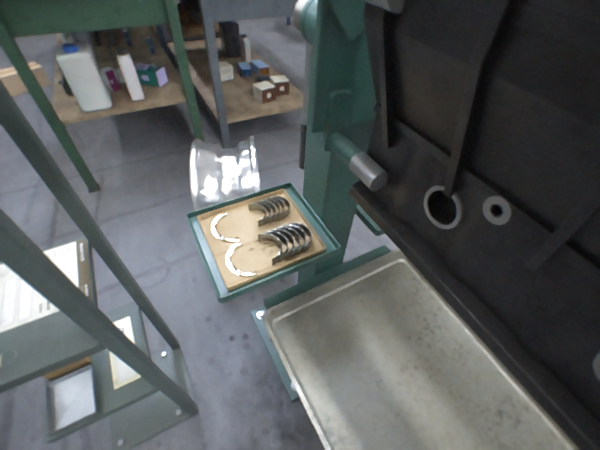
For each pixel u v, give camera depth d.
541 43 0.148
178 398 0.730
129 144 1.758
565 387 0.241
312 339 0.652
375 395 0.585
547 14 0.139
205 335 1.038
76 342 0.437
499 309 0.275
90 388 0.620
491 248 0.260
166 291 1.138
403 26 0.217
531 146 0.181
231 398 0.913
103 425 0.836
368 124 0.489
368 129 0.497
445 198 0.306
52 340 0.436
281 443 0.845
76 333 0.446
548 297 0.230
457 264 0.299
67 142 1.267
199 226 0.603
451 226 0.290
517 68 0.161
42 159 0.424
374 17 0.238
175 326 1.050
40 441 0.797
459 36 0.183
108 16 1.088
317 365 0.616
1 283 0.489
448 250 0.309
